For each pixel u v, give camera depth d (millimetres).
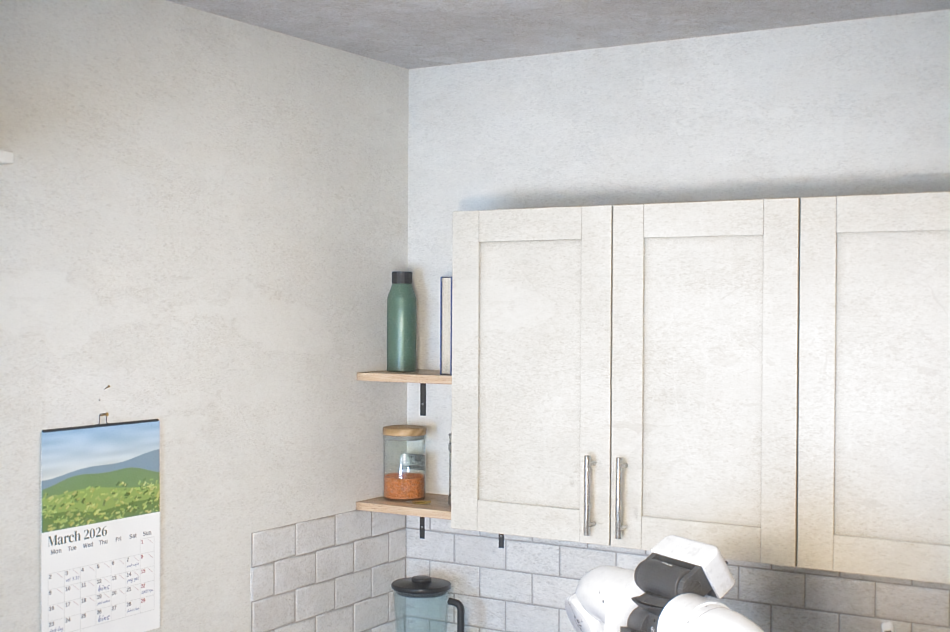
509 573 3244
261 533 2908
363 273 3234
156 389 2632
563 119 3156
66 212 2428
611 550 3096
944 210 2375
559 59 3160
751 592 2913
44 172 2383
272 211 2934
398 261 3364
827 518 2494
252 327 2880
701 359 2634
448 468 3341
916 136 2718
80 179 2456
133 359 2577
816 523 2505
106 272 2514
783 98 2867
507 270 2871
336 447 3148
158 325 2635
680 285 2656
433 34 2958
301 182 3021
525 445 2852
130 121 2563
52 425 2406
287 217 2979
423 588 3120
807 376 2511
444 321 3113
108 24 2511
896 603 2745
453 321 2938
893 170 2744
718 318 2614
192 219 2714
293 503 3010
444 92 3336
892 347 2434
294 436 3010
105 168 2509
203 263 2744
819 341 2498
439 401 3354
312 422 3067
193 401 2724
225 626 2817
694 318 2641
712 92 2954
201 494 2748
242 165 2845
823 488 2497
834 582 2814
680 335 2657
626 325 2712
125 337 2558
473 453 2913
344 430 3175
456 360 2935
